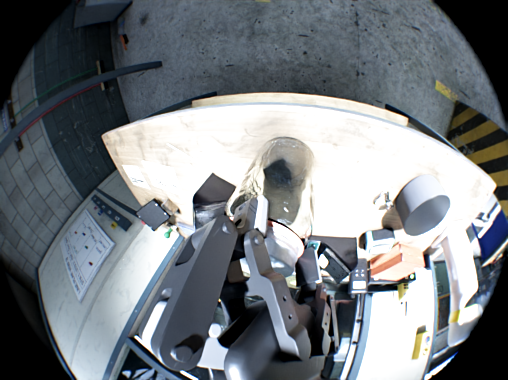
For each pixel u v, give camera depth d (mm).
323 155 213
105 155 1322
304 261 126
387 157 168
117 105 1278
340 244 306
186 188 397
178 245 680
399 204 186
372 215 247
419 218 143
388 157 168
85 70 599
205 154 291
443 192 102
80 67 508
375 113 526
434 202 115
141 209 499
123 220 760
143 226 783
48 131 453
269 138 226
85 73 623
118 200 1005
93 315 287
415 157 142
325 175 234
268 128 215
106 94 1054
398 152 154
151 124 280
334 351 54
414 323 188
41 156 430
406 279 298
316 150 212
